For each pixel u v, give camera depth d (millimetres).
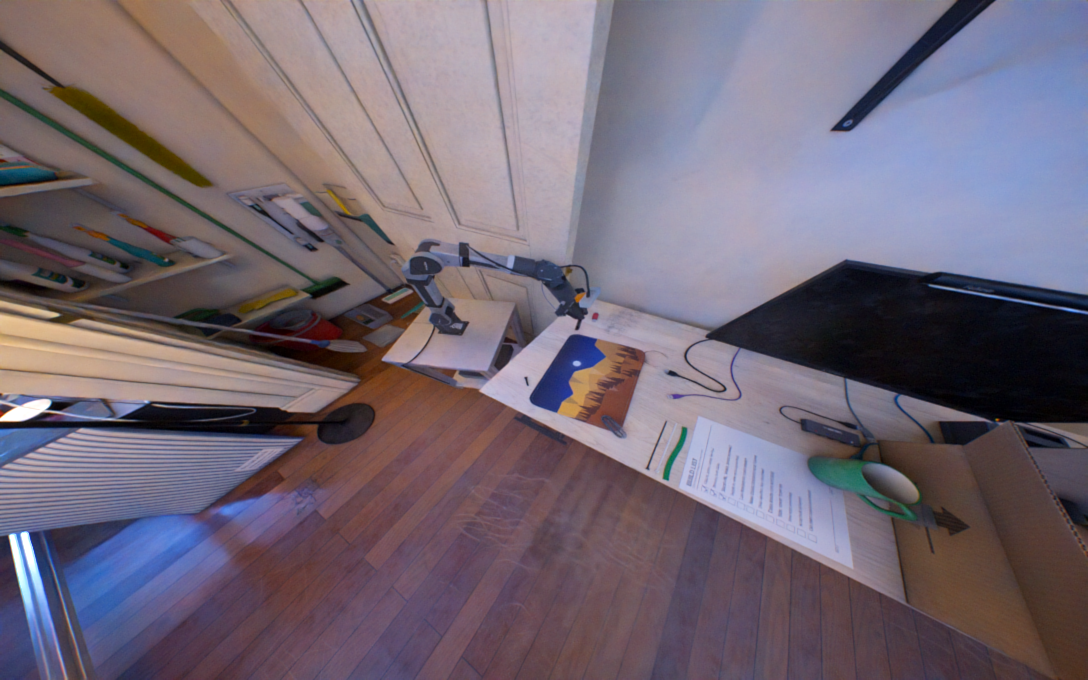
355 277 1678
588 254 739
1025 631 260
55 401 753
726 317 718
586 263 780
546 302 820
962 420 515
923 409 534
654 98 368
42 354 524
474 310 847
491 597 756
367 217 1118
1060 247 323
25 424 440
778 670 653
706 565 799
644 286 756
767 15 269
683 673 652
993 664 654
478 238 666
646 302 824
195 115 862
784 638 690
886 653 669
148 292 1021
